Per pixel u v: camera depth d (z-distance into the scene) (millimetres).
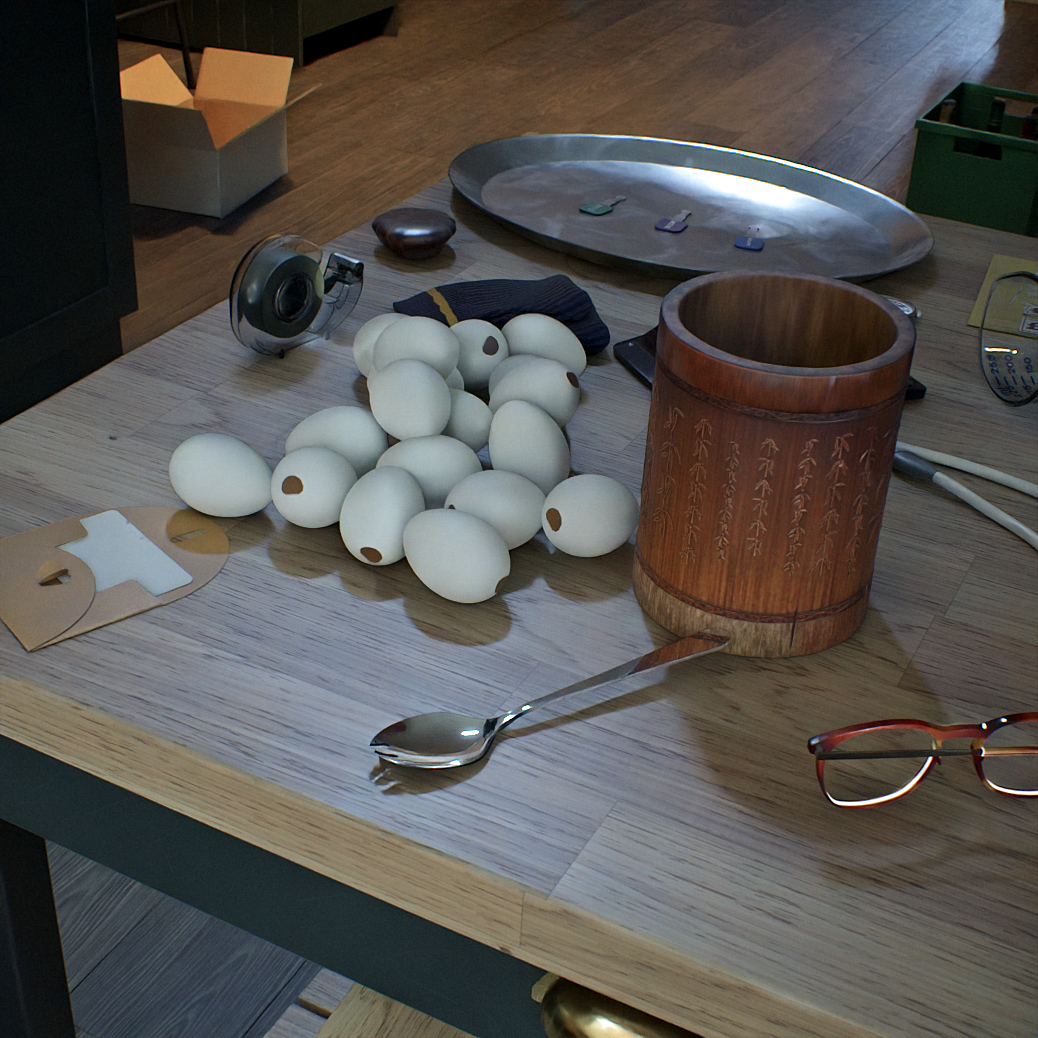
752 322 794
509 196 1289
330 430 865
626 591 811
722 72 4812
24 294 2627
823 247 1223
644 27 5239
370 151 4031
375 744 682
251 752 690
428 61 4770
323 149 4029
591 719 720
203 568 811
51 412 948
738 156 1361
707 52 5005
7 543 818
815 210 1294
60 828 863
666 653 744
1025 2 5844
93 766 726
